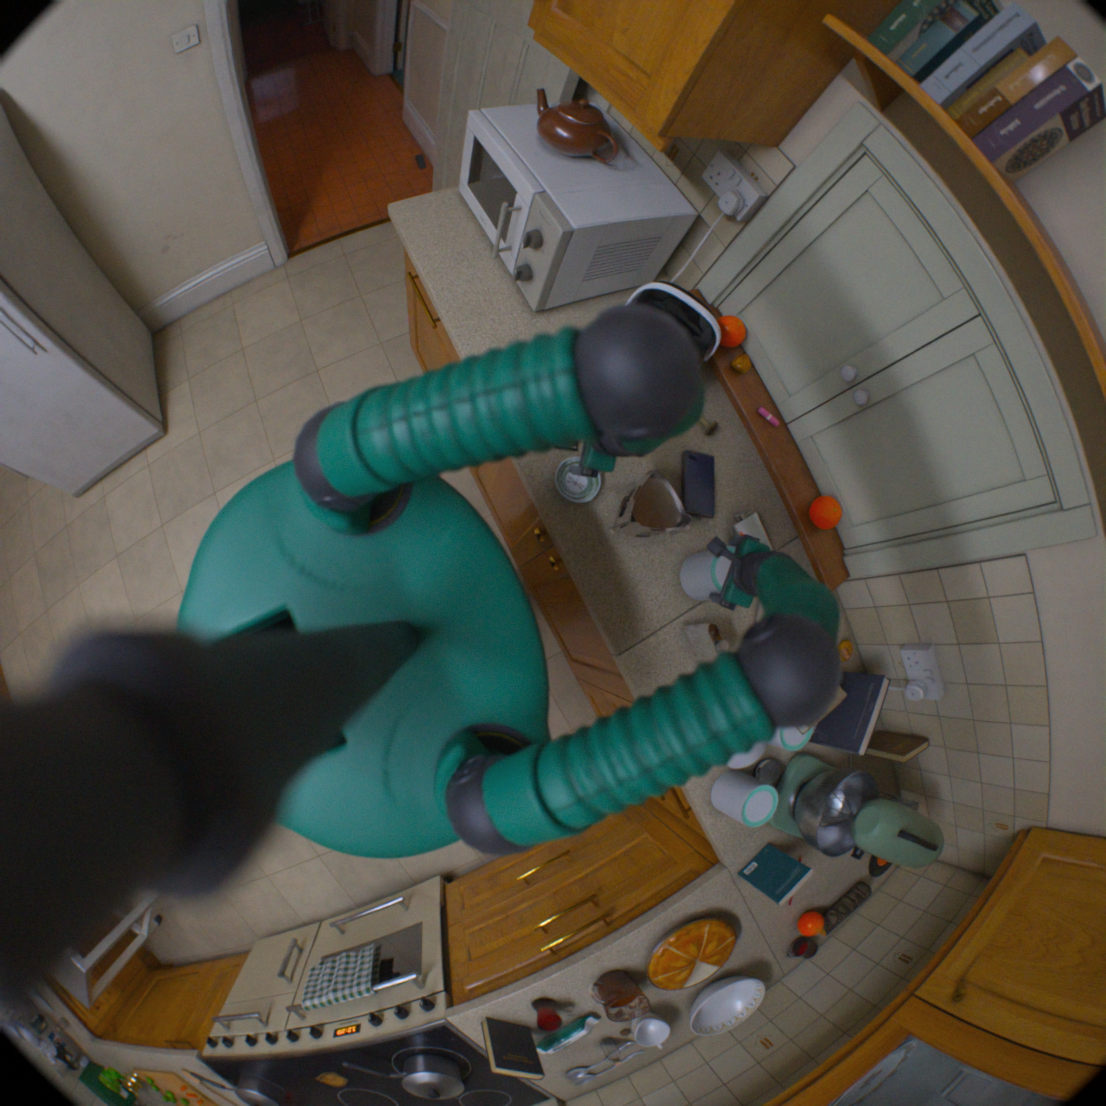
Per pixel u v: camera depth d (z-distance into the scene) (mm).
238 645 99
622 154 808
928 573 812
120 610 1345
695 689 348
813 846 805
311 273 1767
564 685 1800
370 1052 604
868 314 708
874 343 729
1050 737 569
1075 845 437
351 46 2032
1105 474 377
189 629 75
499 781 388
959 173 379
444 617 554
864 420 839
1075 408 398
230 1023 622
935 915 775
